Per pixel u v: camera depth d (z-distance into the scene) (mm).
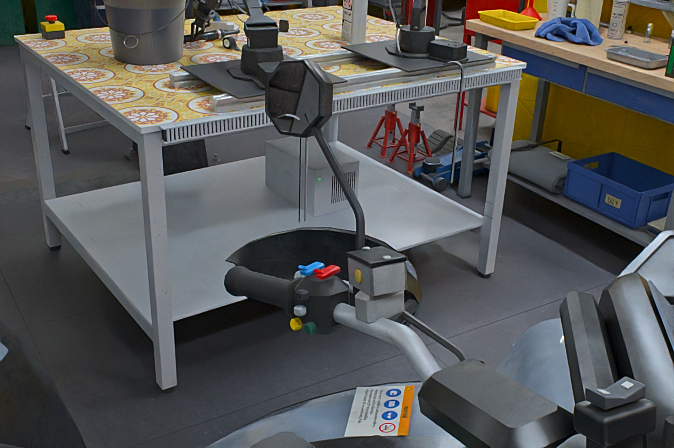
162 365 2466
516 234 3656
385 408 819
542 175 3640
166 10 2610
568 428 601
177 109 2257
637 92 3011
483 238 3213
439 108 5368
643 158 3687
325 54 2736
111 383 2558
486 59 2742
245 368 2657
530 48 3353
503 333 2906
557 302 3119
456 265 3364
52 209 3165
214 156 4298
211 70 2472
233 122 2234
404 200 3372
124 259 2815
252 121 2270
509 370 1188
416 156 4513
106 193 3324
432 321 2961
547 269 3362
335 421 819
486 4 4501
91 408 2444
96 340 2772
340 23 3410
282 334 2847
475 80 2732
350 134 4824
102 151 4415
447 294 3144
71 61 2686
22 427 1385
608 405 492
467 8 4642
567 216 3857
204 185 3438
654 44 3333
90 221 3080
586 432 501
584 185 3496
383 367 2690
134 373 2610
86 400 2477
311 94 865
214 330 2855
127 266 2770
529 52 3406
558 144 4021
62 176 3999
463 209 3310
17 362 1430
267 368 2661
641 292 666
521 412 614
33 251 3340
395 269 775
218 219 3138
